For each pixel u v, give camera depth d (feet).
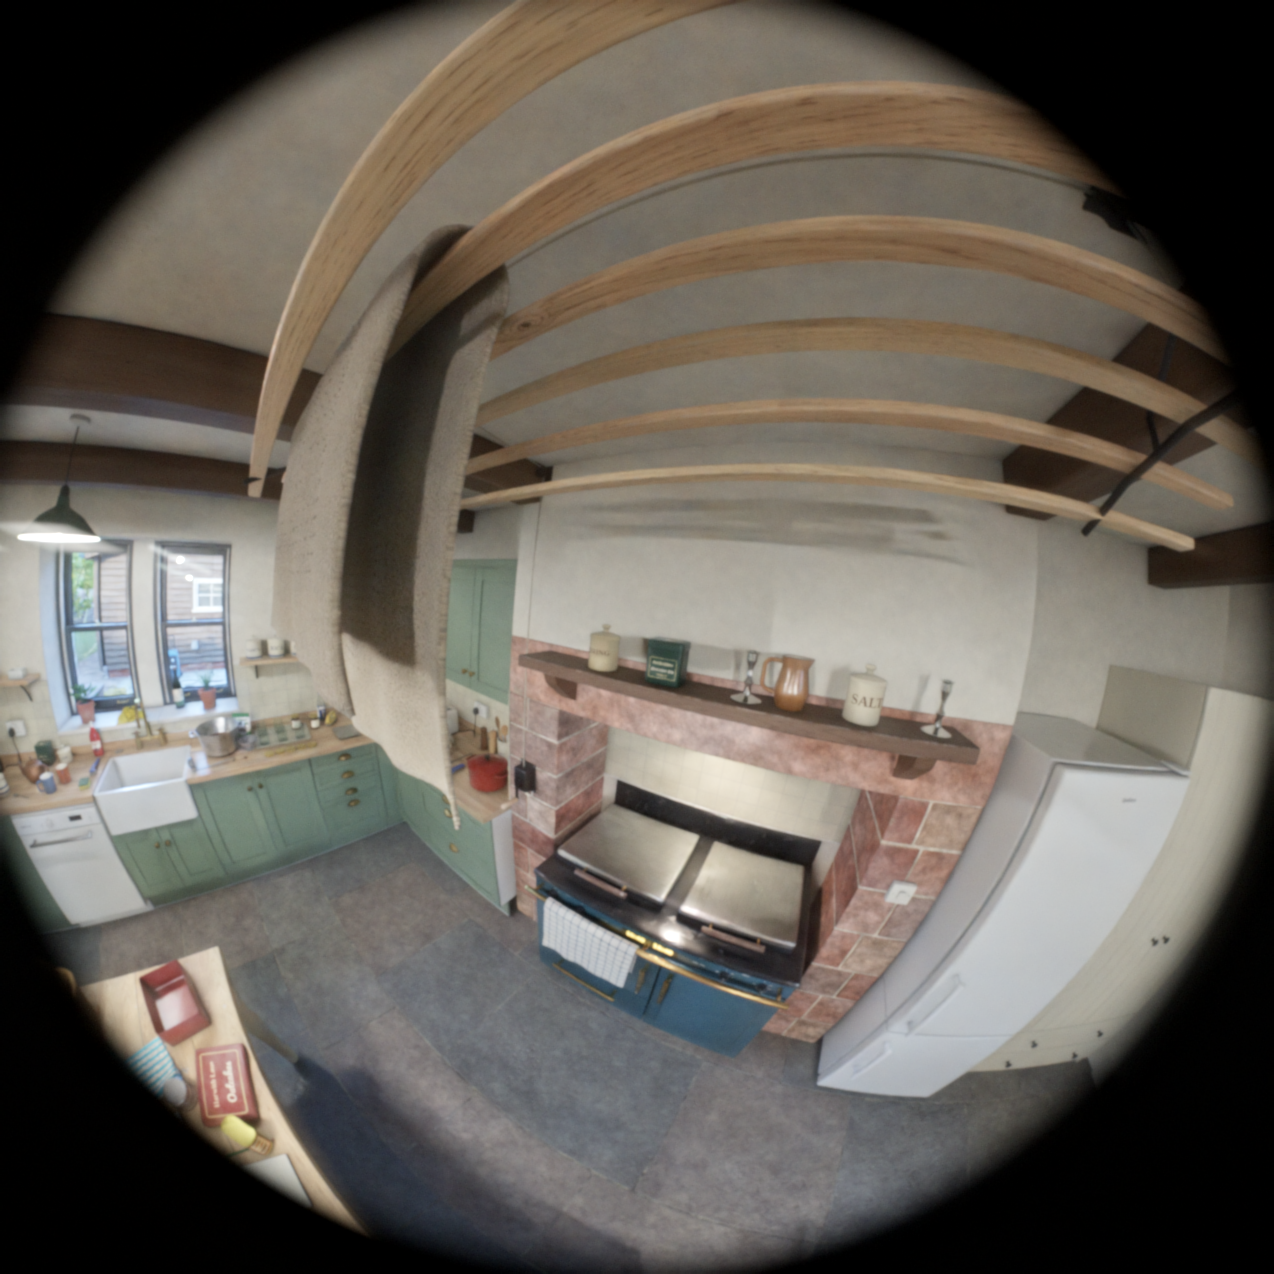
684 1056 2.585
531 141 0.441
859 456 2.526
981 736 2.012
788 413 0.982
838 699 2.759
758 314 1.365
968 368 1.105
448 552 0.578
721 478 1.404
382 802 6.572
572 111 0.327
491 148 0.443
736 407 1.046
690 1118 1.552
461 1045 2.347
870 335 0.574
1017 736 1.821
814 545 2.826
